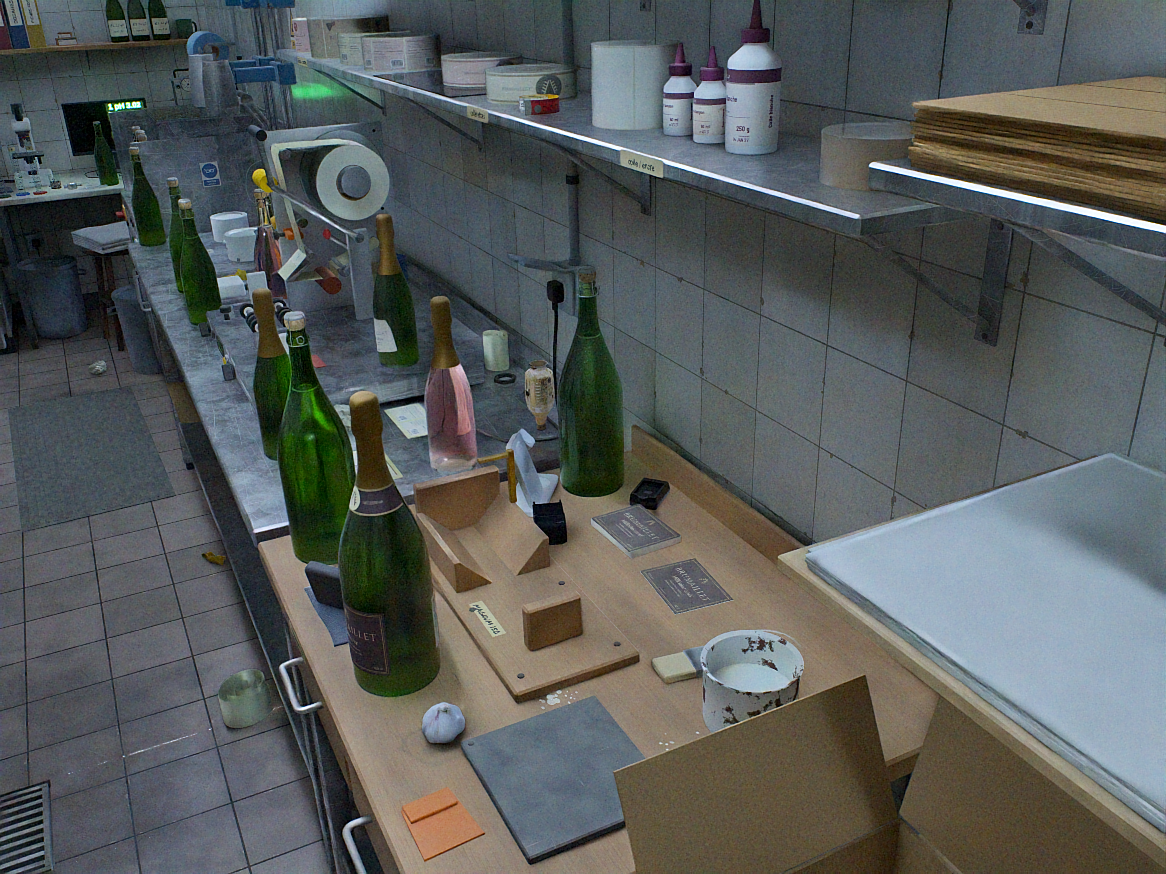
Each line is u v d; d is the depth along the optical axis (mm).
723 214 1557
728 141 1189
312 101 3750
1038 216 670
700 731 1247
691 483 1759
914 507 1315
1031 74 1024
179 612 3034
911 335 1253
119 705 2658
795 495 1546
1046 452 1108
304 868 2162
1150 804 603
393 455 1968
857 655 1373
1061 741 654
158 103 5531
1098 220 632
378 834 1153
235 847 2219
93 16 5253
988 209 706
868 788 962
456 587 1496
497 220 2382
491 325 2476
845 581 815
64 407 4477
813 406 1459
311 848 2210
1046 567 826
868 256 1291
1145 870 765
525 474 1723
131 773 2432
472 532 1659
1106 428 1034
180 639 2912
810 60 1309
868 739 966
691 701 1297
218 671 2775
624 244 1857
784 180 1043
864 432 1372
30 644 2910
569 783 1158
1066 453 1085
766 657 1284
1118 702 677
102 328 5465
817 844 936
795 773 932
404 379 2182
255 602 2711
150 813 2315
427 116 2662
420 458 1953
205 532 3460
